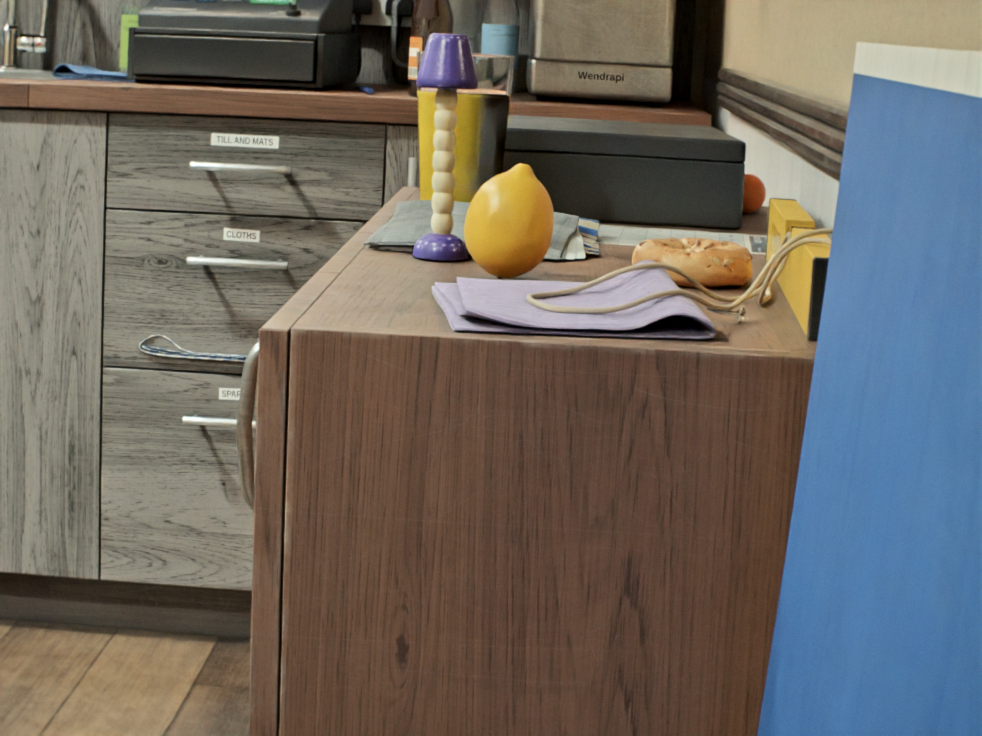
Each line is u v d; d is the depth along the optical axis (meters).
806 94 1.947
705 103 3.578
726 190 1.808
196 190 3.117
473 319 1.167
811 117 1.889
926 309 0.750
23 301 3.159
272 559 1.160
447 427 1.140
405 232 1.536
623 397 1.133
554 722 1.168
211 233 3.127
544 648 1.160
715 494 1.140
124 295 3.150
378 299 1.262
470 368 1.134
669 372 1.129
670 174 1.805
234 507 3.201
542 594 1.155
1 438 3.199
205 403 3.174
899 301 0.810
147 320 3.155
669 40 3.179
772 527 1.142
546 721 1.168
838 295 0.981
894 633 0.734
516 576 1.154
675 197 1.809
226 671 3.132
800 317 1.245
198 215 3.123
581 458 1.140
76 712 2.903
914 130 0.818
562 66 3.185
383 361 1.135
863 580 0.815
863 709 0.776
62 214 3.132
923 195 0.782
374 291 1.297
